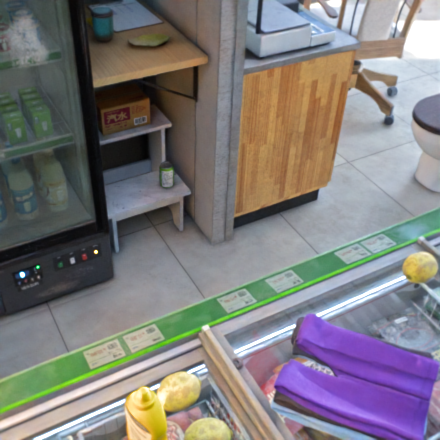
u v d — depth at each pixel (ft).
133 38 7.718
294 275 4.984
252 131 8.420
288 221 9.702
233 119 7.888
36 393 4.036
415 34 15.599
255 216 9.608
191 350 4.449
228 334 4.485
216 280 8.647
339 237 9.447
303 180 9.621
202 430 3.714
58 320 7.991
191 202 9.477
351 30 11.100
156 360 4.341
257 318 4.599
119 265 8.813
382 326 5.375
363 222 9.746
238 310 4.653
